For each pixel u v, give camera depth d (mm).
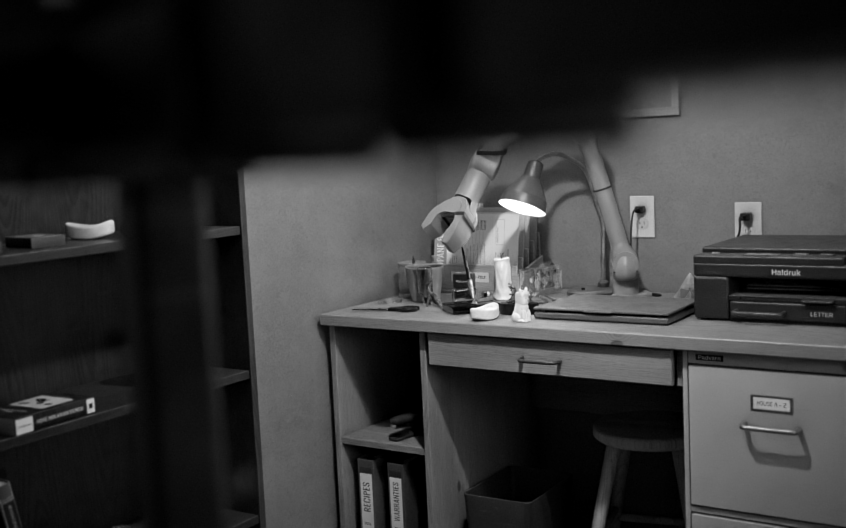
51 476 2146
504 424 3014
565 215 3069
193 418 531
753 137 2750
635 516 2873
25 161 449
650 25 138
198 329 530
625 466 2833
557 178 3070
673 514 2988
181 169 283
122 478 2295
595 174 2727
